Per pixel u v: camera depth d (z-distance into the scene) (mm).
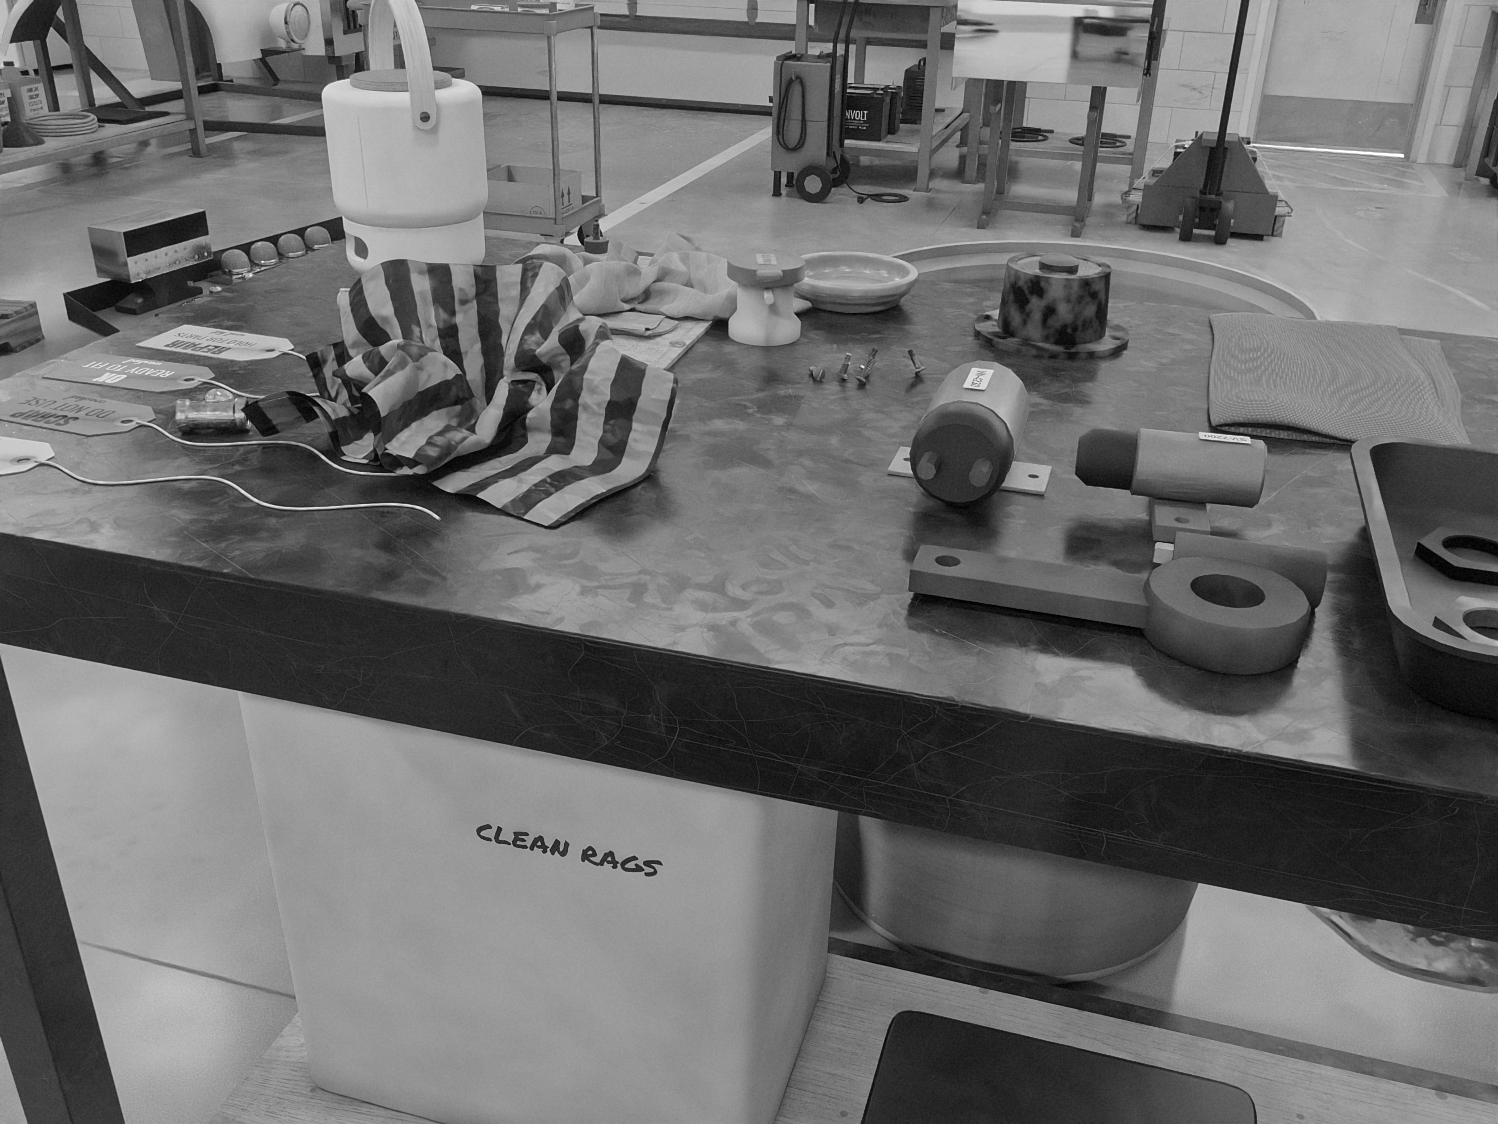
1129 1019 1582
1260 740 638
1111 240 5764
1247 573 732
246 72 9392
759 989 1223
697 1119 1285
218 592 775
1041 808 679
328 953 1334
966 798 689
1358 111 7656
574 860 1182
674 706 717
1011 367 1114
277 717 1210
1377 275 5351
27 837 1034
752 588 761
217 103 8384
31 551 804
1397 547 821
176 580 781
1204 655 689
